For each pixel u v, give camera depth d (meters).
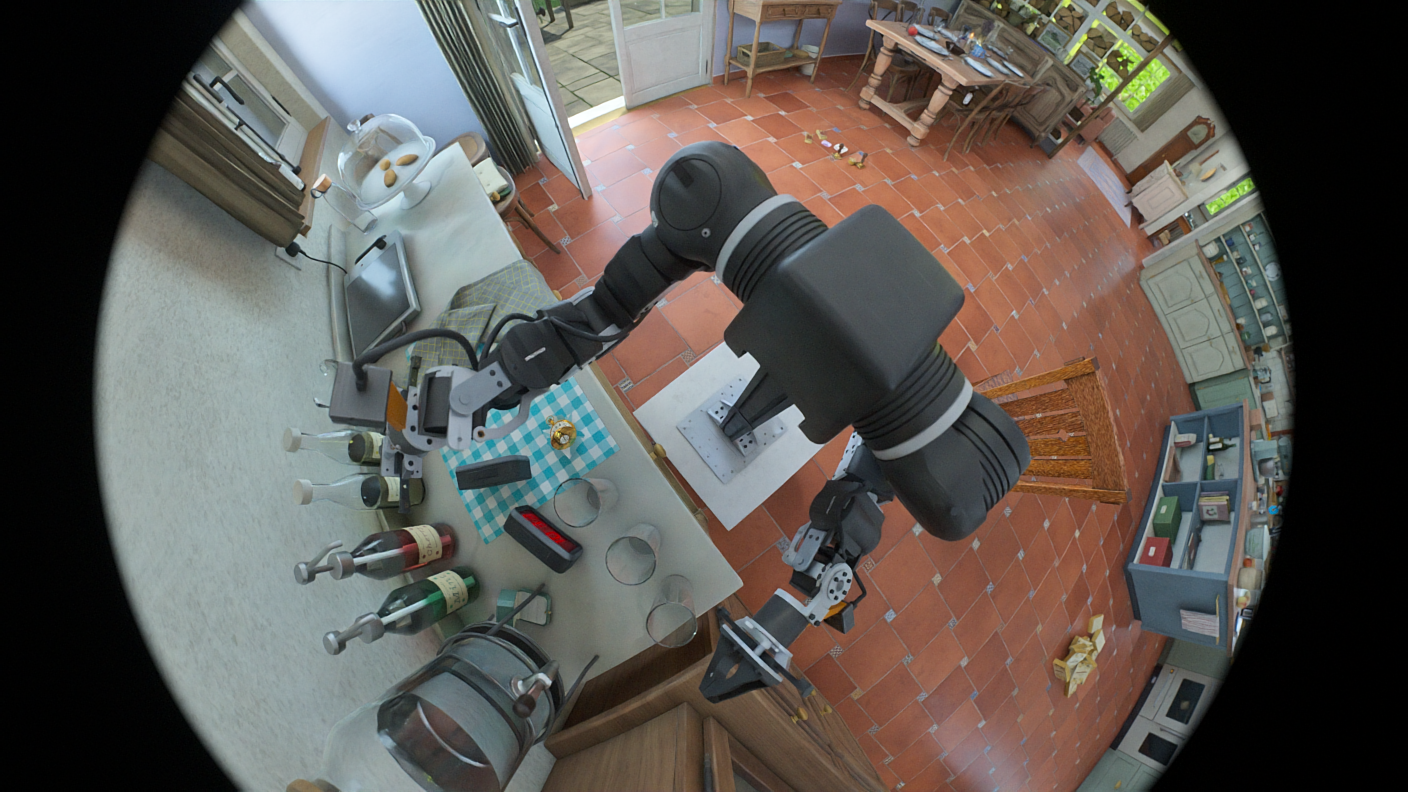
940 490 0.178
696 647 0.536
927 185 1.804
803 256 0.172
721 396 0.932
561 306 0.327
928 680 1.104
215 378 0.200
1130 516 1.243
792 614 0.300
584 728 0.392
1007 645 1.115
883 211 0.183
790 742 0.386
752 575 1.257
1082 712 0.885
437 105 1.090
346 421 0.152
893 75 2.270
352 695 0.196
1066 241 1.810
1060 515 1.280
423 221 0.644
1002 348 1.516
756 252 0.214
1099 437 0.429
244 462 0.219
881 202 1.729
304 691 0.144
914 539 1.283
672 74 1.797
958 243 1.684
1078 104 2.111
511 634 0.319
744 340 0.276
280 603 0.184
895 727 1.044
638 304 0.322
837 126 1.918
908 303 0.167
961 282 1.609
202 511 0.132
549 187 1.716
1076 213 1.951
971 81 1.133
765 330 0.231
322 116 0.646
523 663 0.285
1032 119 1.920
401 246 0.594
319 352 0.460
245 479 0.212
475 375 0.219
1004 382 1.031
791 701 0.570
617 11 1.172
